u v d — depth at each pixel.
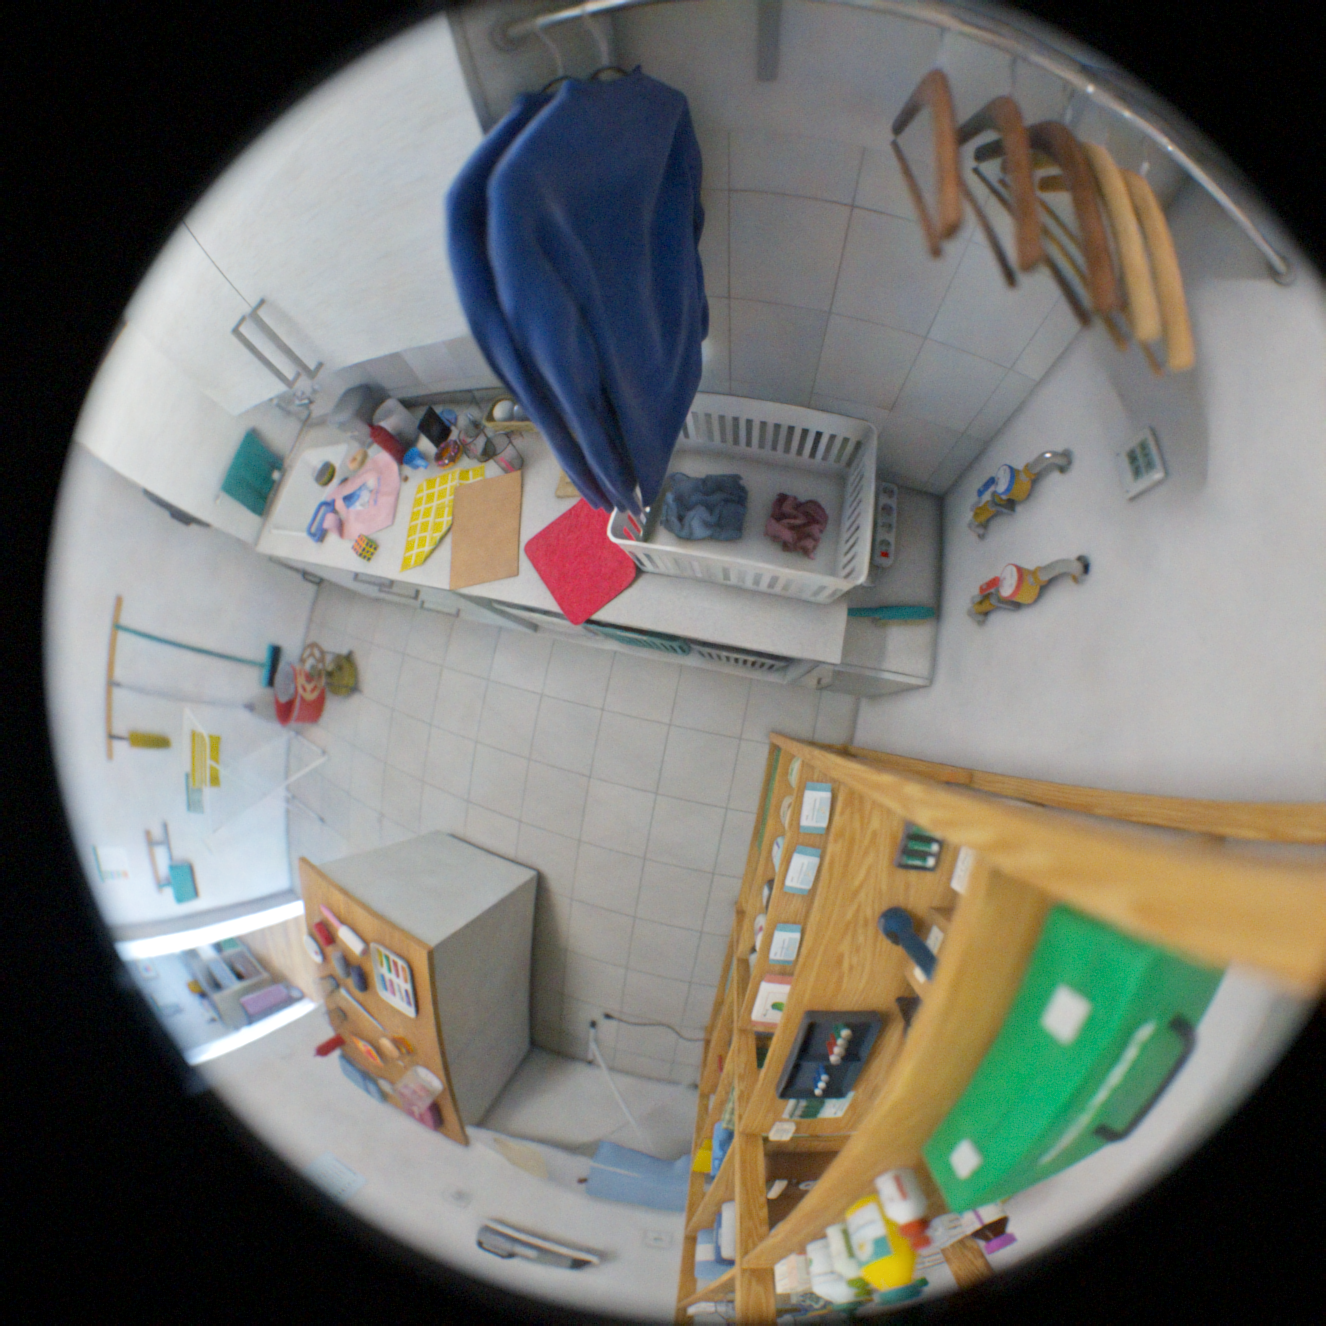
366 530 0.946
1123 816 0.319
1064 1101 0.074
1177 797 0.261
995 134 0.188
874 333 0.678
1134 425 0.382
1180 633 0.314
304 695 1.417
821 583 0.752
